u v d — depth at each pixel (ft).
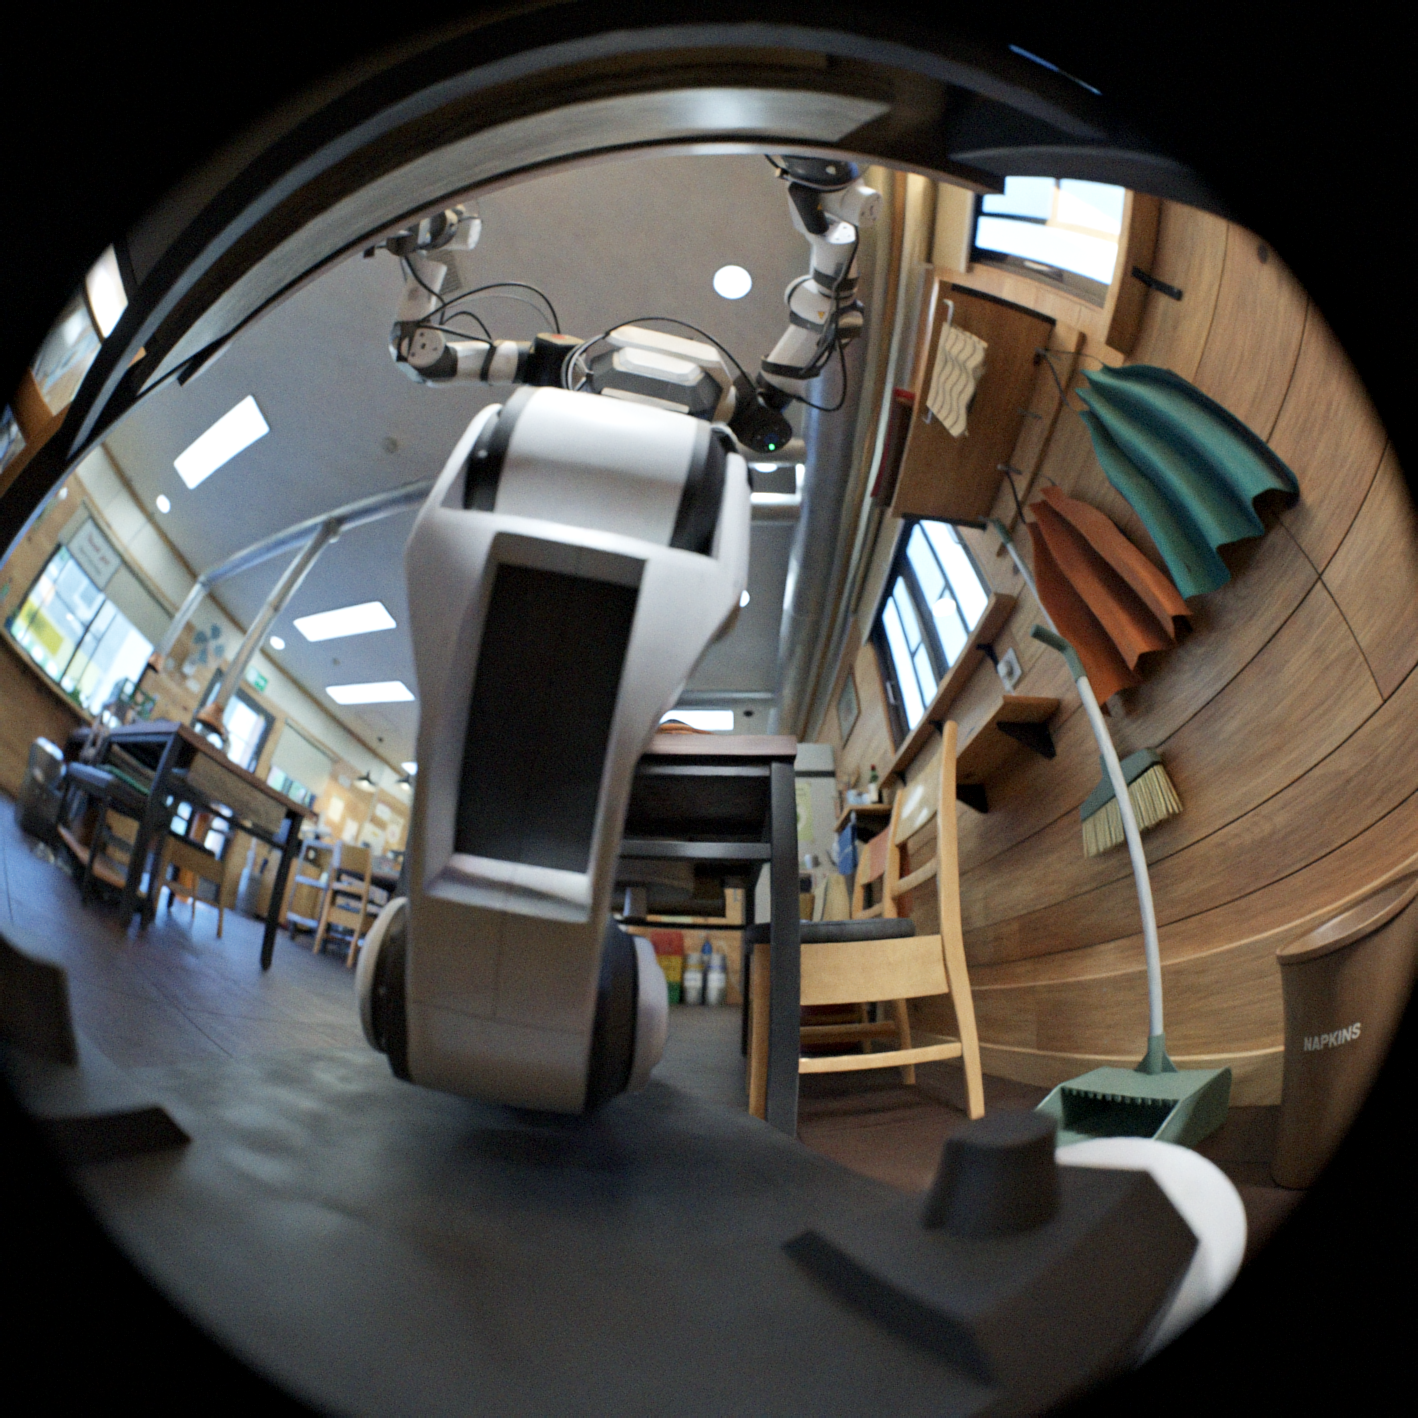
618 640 0.820
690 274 4.072
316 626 10.313
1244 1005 0.701
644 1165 0.737
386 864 12.966
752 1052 2.236
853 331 1.769
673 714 13.937
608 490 0.752
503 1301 0.190
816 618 8.705
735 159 2.420
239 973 2.969
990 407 2.435
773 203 2.999
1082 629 2.125
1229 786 1.125
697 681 12.516
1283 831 0.749
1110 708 2.086
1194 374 0.741
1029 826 2.993
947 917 2.450
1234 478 0.692
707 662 11.769
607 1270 0.285
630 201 3.035
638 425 0.748
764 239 3.517
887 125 0.238
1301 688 0.656
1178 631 1.448
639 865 3.856
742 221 3.297
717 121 0.257
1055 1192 0.214
